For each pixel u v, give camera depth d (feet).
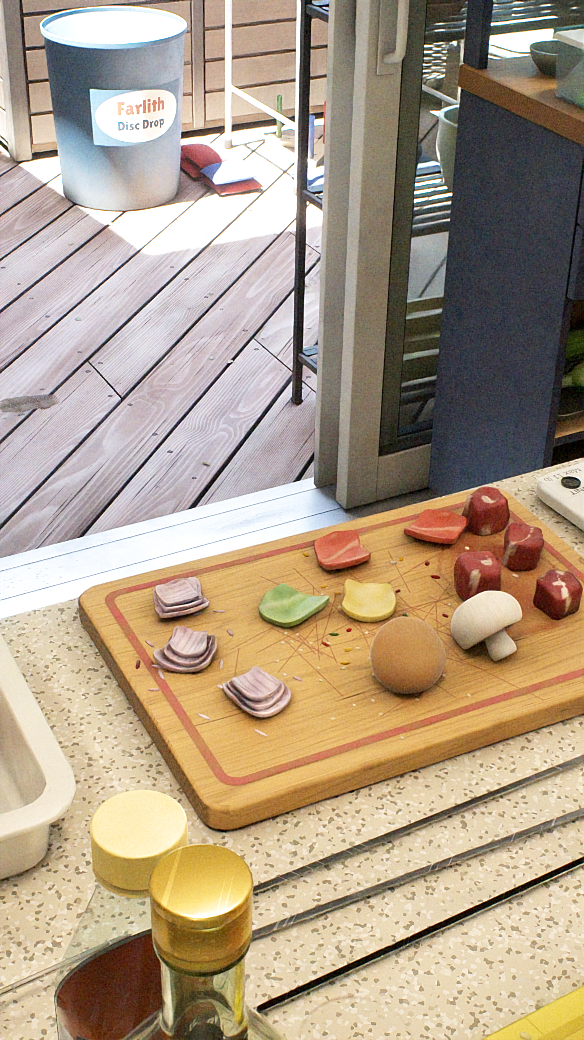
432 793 2.912
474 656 3.185
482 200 7.784
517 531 3.473
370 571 3.453
